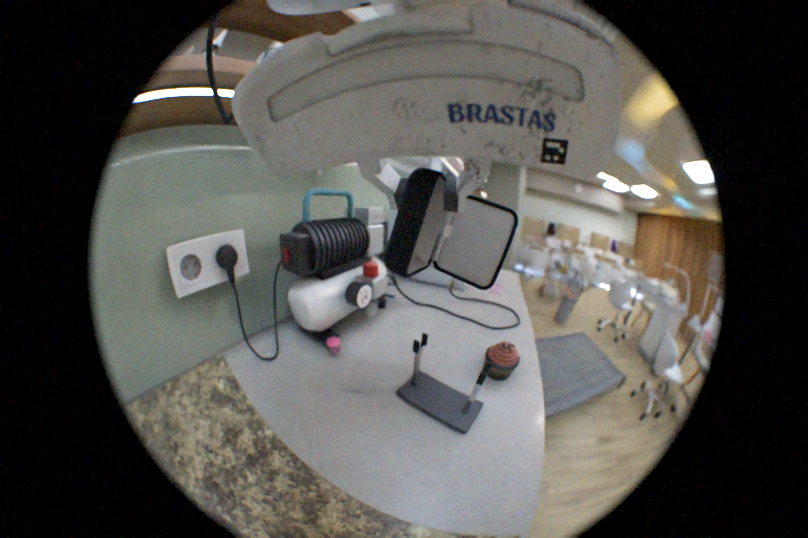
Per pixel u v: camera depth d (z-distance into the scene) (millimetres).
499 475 99
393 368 288
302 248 257
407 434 172
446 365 298
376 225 414
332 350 288
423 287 628
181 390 92
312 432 152
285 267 276
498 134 58
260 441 109
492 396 225
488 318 449
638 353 840
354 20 122
